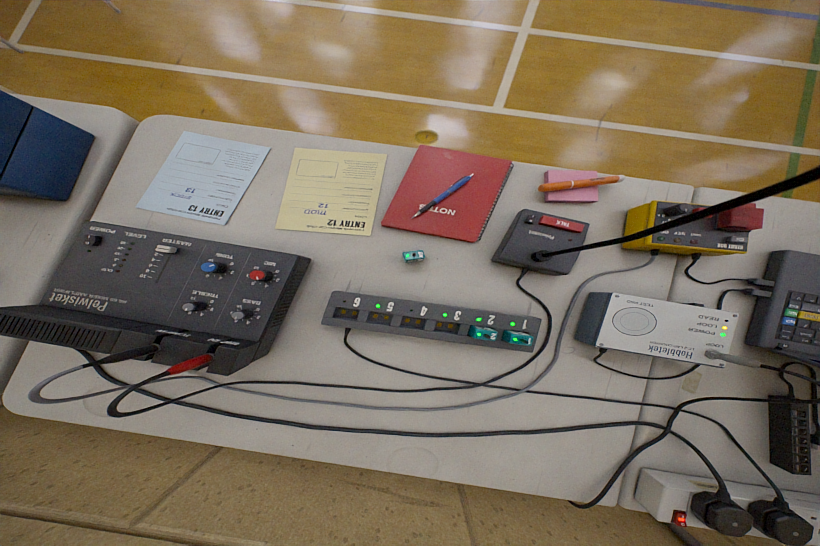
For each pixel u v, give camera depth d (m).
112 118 0.372
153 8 1.227
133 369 0.334
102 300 0.296
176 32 1.213
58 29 1.215
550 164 1.142
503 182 0.348
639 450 0.319
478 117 1.166
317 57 1.199
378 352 0.336
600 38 1.208
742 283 0.346
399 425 0.326
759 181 1.133
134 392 0.331
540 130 1.159
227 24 1.218
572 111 1.169
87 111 0.373
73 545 0.259
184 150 0.365
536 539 0.337
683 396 0.330
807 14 1.222
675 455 0.322
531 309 0.342
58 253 0.354
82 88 1.182
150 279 0.299
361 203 0.357
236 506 0.324
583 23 1.218
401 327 0.313
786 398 0.321
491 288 0.345
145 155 0.366
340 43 1.207
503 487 0.318
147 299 0.296
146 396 0.330
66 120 0.372
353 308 0.315
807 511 0.284
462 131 1.159
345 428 0.323
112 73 1.190
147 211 0.357
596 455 0.322
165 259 0.301
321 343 0.337
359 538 0.306
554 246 0.317
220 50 1.203
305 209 0.356
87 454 0.369
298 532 0.303
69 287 0.298
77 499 0.304
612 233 0.353
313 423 0.327
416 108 1.171
